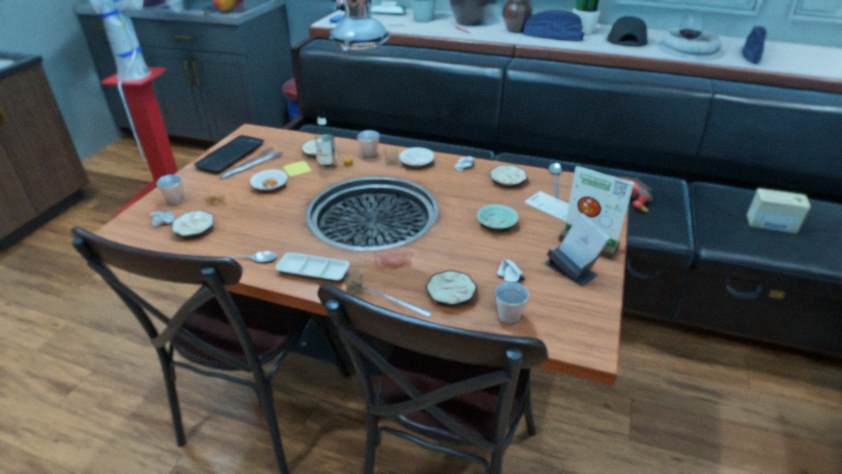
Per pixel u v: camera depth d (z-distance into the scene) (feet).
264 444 5.963
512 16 8.380
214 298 5.684
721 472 5.609
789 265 6.013
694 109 7.105
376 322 3.493
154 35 10.249
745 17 8.272
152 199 5.547
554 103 7.672
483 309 4.194
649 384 6.562
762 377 6.607
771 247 6.247
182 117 11.216
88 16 10.510
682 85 7.180
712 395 6.409
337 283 4.458
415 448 5.913
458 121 8.243
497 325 4.054
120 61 8.366
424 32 8.701
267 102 10.798
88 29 10.700
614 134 7.586
